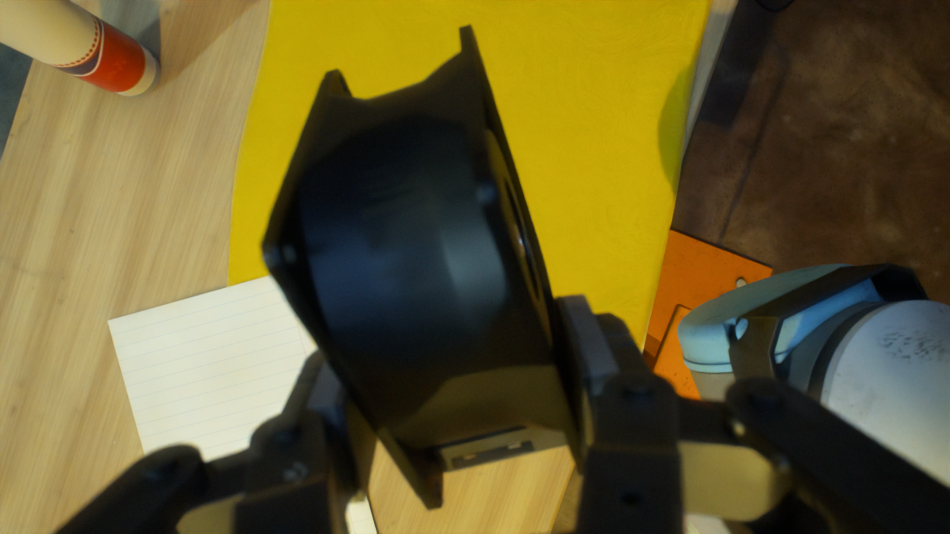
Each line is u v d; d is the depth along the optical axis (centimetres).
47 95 44.3
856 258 121.8
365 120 12.2
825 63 121.4
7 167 44.5
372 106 12.7
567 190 42.6
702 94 42.3
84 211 44.3
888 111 121.0
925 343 21.7
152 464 9.5
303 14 43.2
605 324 13.4
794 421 9.0
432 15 42.8
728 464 9.5
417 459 13.4
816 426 8.8
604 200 42.5
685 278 122.1
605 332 13.1
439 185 10.7
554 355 16.7
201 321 43.9
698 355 28.5
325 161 11.4
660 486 7.4
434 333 10.9
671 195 42.3
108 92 44.1
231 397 43.9
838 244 121.9
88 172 44.3
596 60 42.4
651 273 42.4
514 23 42.6
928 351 21.3
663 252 42.3
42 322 44.6
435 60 42.9
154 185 44.1
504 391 11.7
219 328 43.8
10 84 129.1
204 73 43.8
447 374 11.3
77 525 8.7
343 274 10.7
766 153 122.2
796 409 9.2
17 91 129.1
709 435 9.7
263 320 43.6
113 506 8.9
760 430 8.9
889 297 28.2
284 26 43.3
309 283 10.4
